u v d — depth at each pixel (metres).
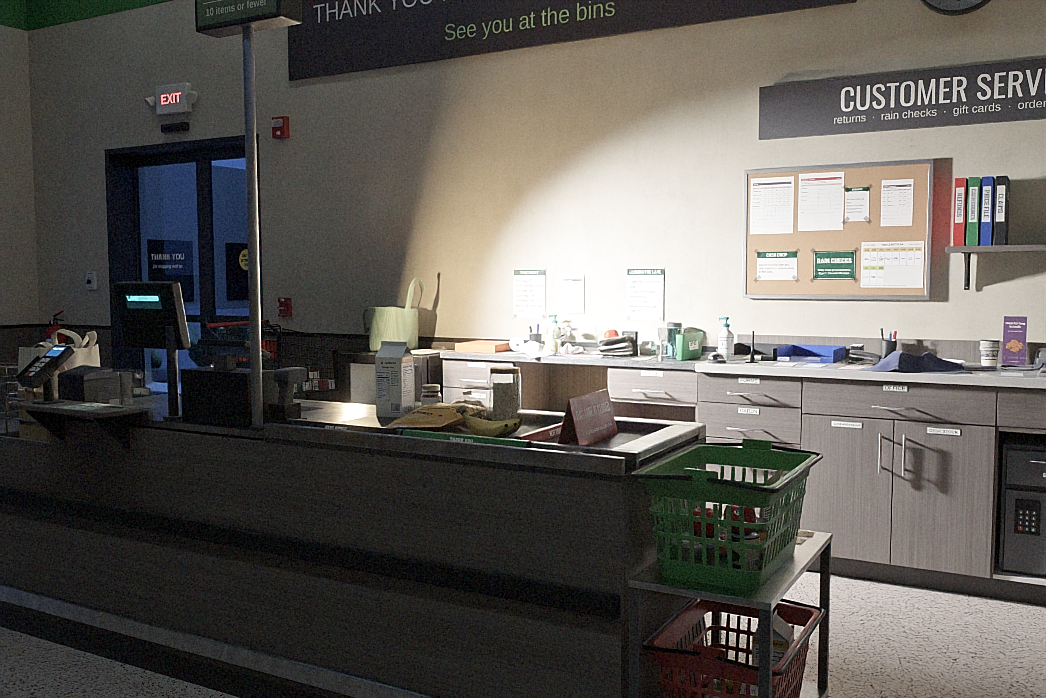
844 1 4.522
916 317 4.482
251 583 2.865
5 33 7.439
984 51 4.267
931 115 4.344
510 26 5.416
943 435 3.846
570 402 2.503
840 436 4.046
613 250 5.222
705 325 4.993
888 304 4.540
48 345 3.915
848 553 4.063
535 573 2.372
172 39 6.796
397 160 5.897
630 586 2.235
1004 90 4.192
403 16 5.773
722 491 2.137
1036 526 3.739
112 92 7.148
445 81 5.685
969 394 3.789
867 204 4.518
